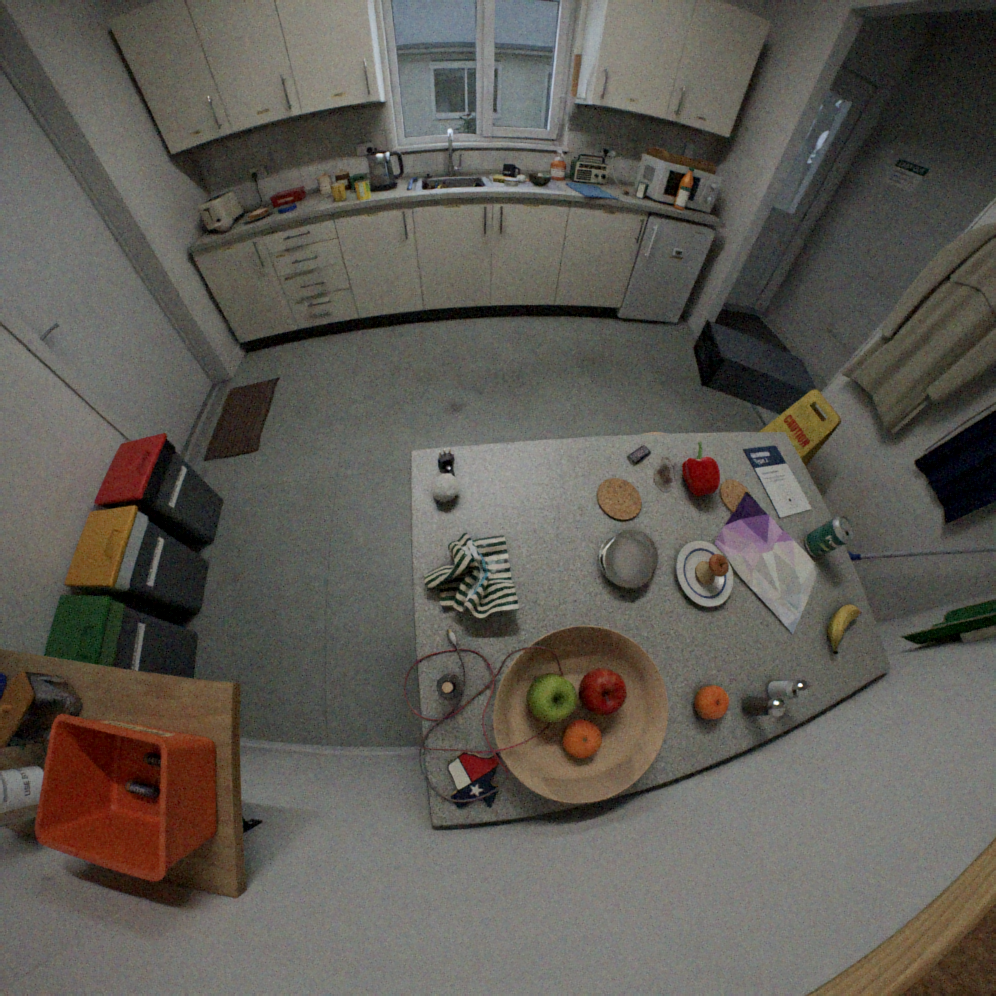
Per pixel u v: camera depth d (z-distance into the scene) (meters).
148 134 0.865
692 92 1.033
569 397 1.849
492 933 0.179
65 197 0.675
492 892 0.241
